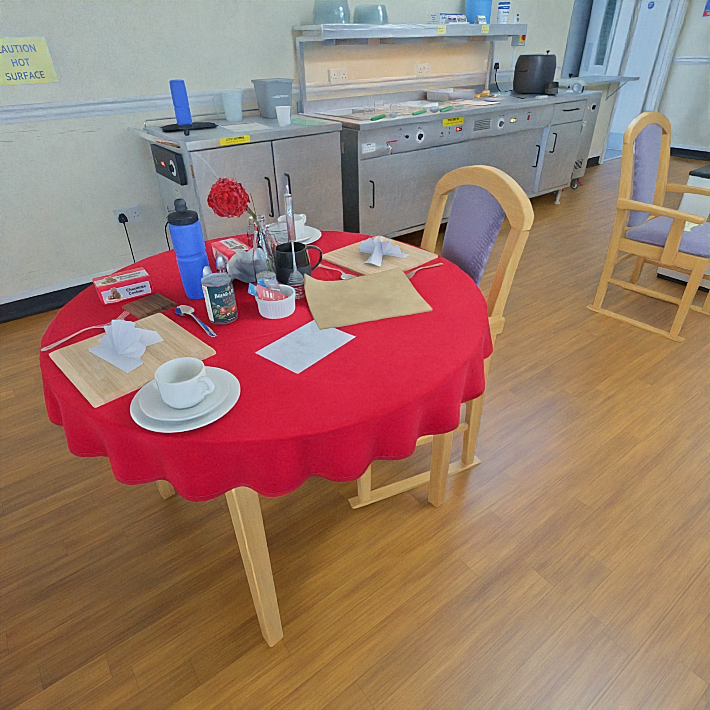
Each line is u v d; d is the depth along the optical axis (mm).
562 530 1519
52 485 1720
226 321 1114
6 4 2239
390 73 3601
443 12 3651
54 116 2509
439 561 1438
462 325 1092
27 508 1636
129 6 2512
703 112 5736
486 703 1128
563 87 4847
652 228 2414
